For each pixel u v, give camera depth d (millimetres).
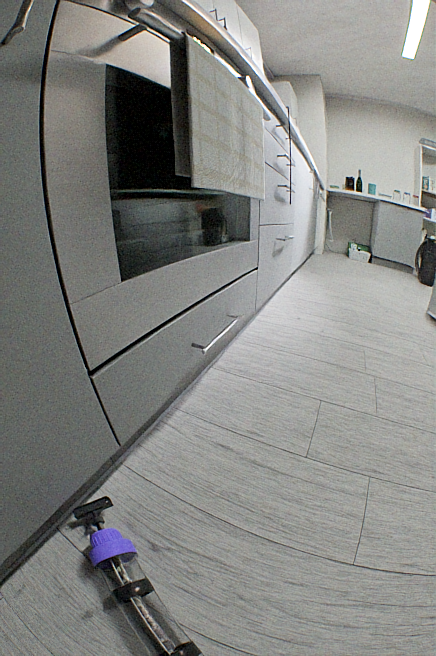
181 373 453
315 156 1988
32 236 158
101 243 225
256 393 615
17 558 231
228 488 398
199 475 424
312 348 788
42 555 259
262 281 762
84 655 121
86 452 282
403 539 241
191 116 183
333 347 789
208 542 312
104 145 174
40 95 93
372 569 217
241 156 305
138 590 203
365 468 390
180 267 361
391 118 1400
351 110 1647
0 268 143
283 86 1307
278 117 548
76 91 112
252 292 697
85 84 113
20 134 101
